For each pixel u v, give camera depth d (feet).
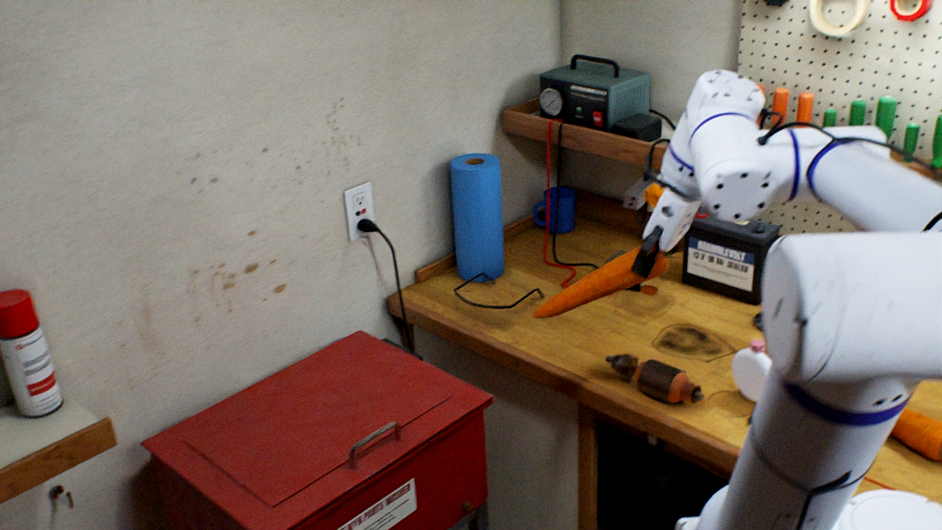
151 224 5.336
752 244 6.292
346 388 5.812
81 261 5.095
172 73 5.168
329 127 6.057
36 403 4.861
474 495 5.869
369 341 6.318
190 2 5.126
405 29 6.288
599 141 6.588
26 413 4.887
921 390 5.487
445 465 5.564
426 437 5.339
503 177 7.457
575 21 7.314
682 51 6.743
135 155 5.147
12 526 5.245
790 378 2.445
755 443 3.027
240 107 5.540
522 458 6.616
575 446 6.163
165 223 5.399
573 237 7.598
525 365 6.025
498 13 6.888
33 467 4.472
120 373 5.462
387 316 6.948
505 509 6.992
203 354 5.847
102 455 5.533
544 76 6.917
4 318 4.627
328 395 5.754
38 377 4.817
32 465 4.465
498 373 6.458
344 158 6.222
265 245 5.955
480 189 6.649
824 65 5.966
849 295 2.313
